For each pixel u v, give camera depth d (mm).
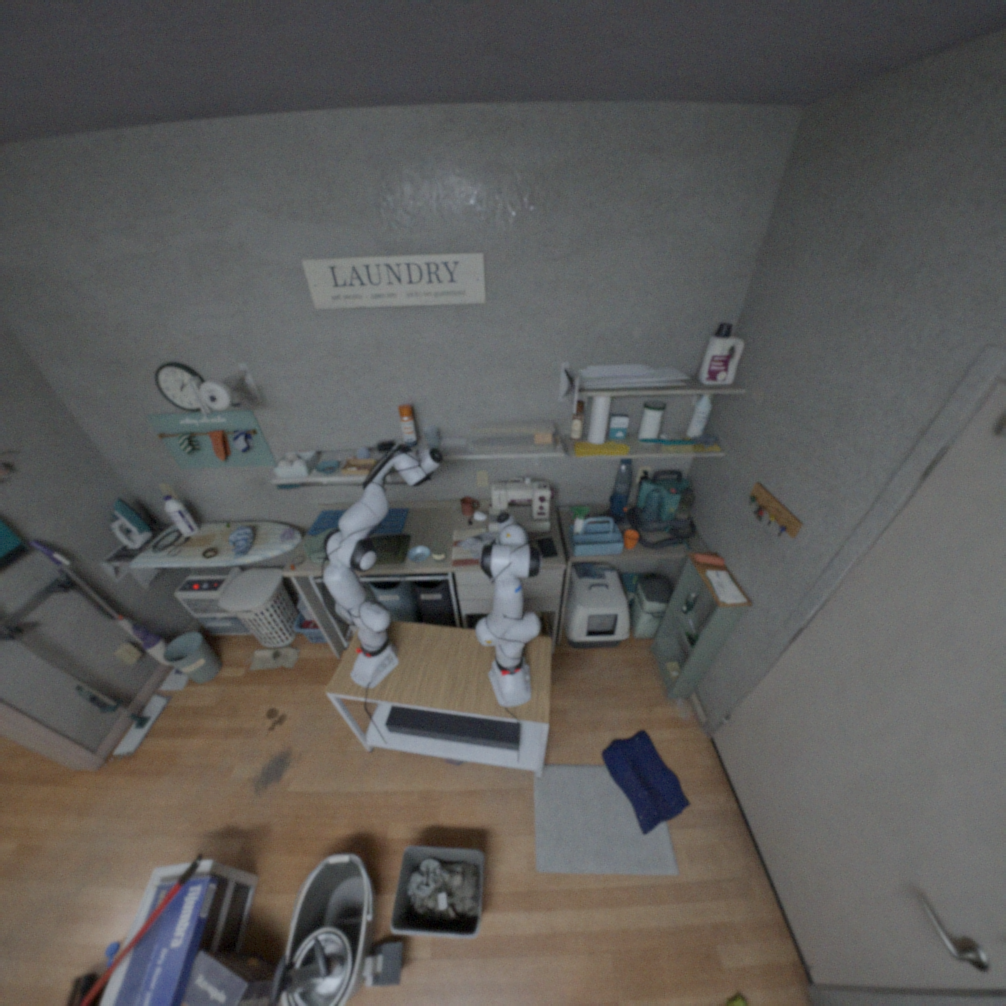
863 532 1084
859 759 1107
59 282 1483
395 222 1410
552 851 1625
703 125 1248
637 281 1554
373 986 1280
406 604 2252
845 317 1122
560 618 2308
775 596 1476
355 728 1768
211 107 1110
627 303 1607
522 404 1889
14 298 1509
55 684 1731
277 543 2059
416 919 1409
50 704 1703
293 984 1086
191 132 1222
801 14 700
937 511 890
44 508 1719
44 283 1481
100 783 1838
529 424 1844
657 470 2157
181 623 2499
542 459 2095
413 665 1624
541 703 1479
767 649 1515
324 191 1343
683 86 1083
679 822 1699
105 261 1446
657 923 1429
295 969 1122
